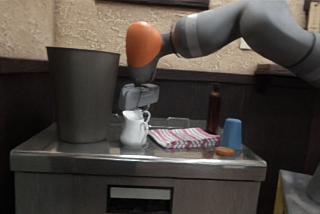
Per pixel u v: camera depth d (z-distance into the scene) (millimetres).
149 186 750
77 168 707
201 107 1330
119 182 744
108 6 1232
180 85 1305
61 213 749
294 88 1342
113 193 743
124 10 1239
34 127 1055
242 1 731
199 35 727
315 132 1385
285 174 1038
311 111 1368
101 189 744
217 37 730
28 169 700
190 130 995
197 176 731
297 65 690
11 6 832
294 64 684
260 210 1444
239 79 1305
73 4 1221
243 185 768
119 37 1257
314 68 693
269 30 617
